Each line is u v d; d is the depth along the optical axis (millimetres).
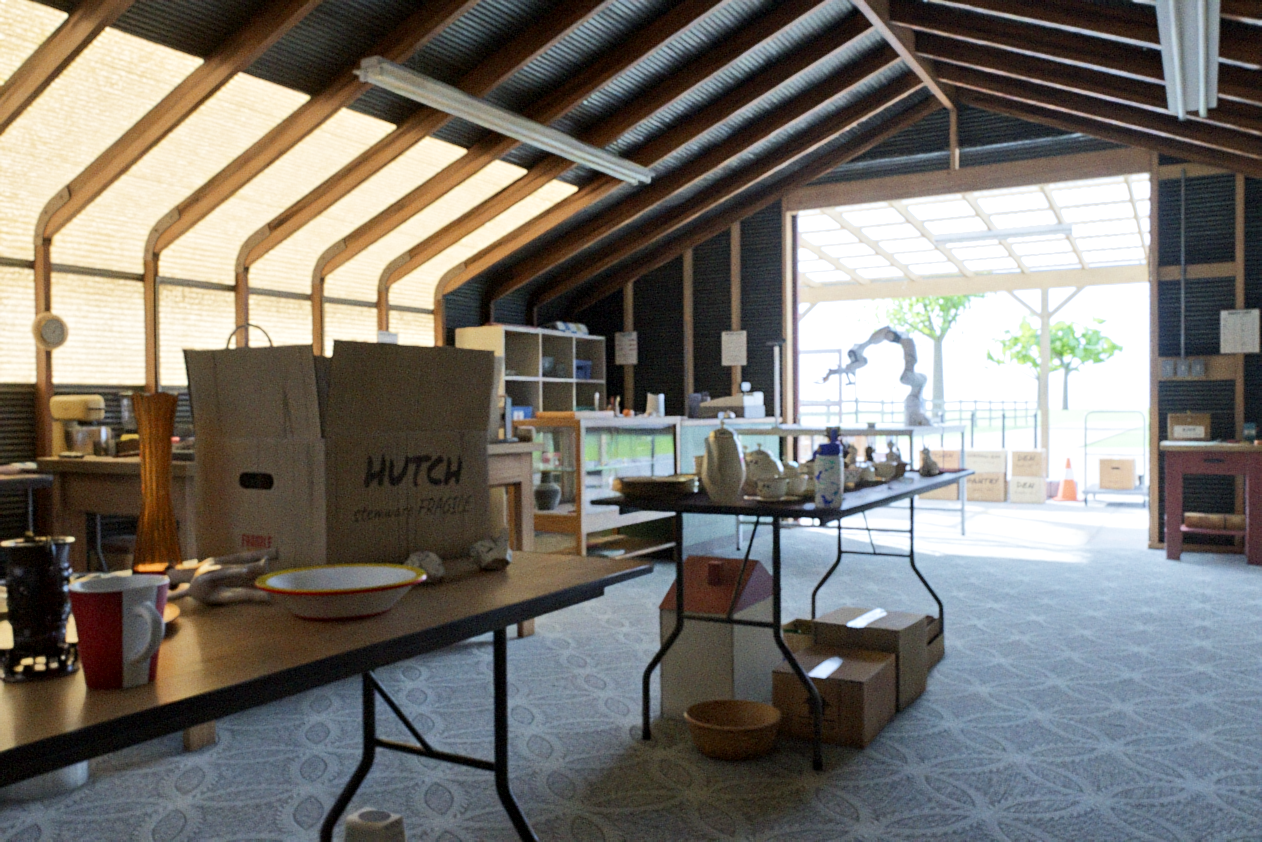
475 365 1842
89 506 3263
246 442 1636
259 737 3133
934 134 7762
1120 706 3371
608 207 7623
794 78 6311
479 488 1877
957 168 7646
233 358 1628
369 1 4455
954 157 7599
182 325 5869
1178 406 6972
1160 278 6932
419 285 7600
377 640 1180
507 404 4483
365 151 5612
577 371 8725
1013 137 7479
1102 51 5414
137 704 929
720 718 3091
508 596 1450
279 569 1603
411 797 2630
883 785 2687
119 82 4394
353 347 1576
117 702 935
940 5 5788
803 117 6926
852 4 5947
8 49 3985
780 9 5672
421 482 1736
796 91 6814
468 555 1851
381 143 5552
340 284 6940
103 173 4810
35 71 4025
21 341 5071
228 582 1438
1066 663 3938
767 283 8462
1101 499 10722
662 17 5360
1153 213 6946
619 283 9043
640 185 7417
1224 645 4208
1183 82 4538
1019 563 6435
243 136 5104
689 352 8749
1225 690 3547
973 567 6291
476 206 6764
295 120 5021
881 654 3284
